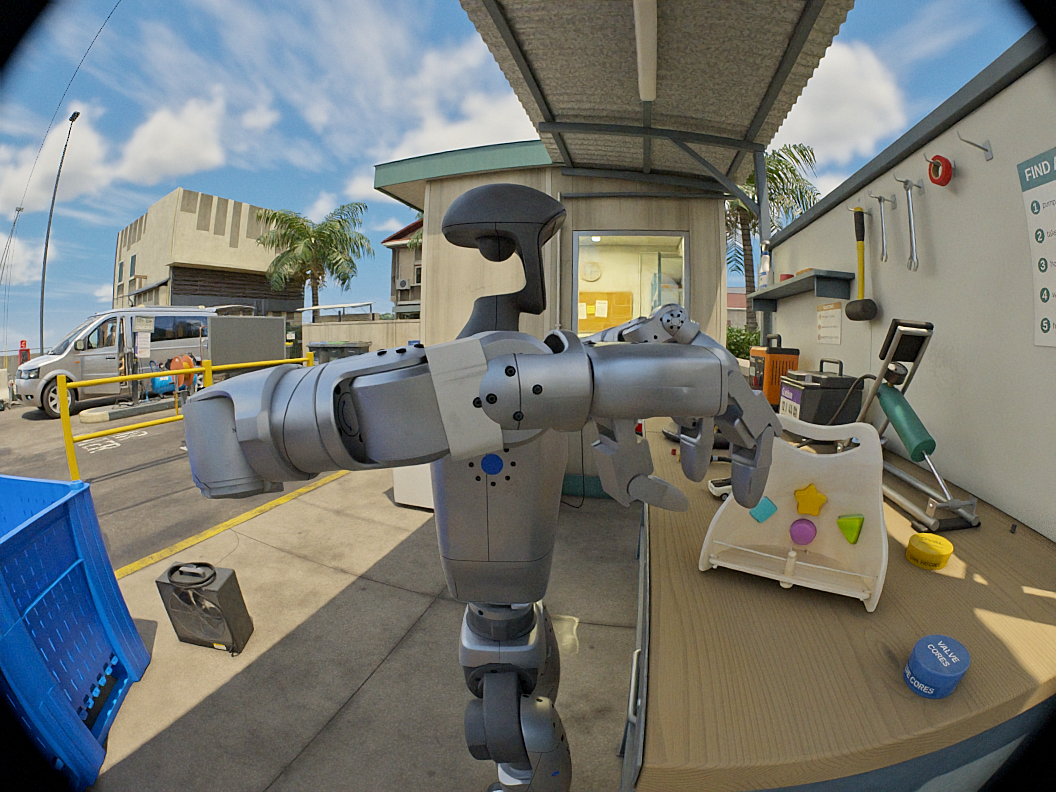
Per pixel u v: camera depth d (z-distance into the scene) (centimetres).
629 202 266.5
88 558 70.8
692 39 112.3
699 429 28.1
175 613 103.3
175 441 366.9
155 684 77.0
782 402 107.1
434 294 307.7
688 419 27.7
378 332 893.7
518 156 271.1
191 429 19.5
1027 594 19.1
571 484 296.4
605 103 177.4
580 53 136.3
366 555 198.0
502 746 36.6
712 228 255.0
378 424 17.8
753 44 105.4
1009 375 39.2
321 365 19.8
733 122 165.8
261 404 17.9
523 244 40.9
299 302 1870.7
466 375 18.5
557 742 37.9
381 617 148.2
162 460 300.2
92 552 73.5
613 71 147.0
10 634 27.9
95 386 447.4
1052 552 22.5
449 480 38.6
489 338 19.1
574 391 19.6
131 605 109.9
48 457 237.7
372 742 84.9
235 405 18.1
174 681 82.5
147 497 218.3
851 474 33.8
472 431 18.9
